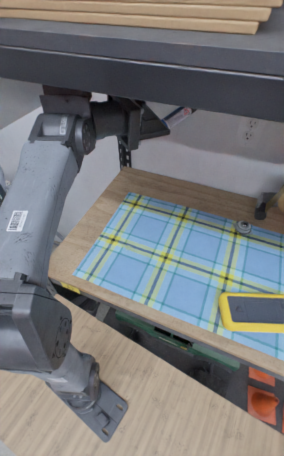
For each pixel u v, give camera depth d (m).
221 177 0.919
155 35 0.191
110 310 1.452
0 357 0.223
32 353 0.212
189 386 0.535
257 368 0.549
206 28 0.195
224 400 0.518
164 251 0.730
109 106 0.386
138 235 0.774
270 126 0.728
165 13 0.200
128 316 1.172
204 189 0.928
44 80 0.240
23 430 0.487
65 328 0.259
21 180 0.255
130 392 0.529
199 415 0.501
